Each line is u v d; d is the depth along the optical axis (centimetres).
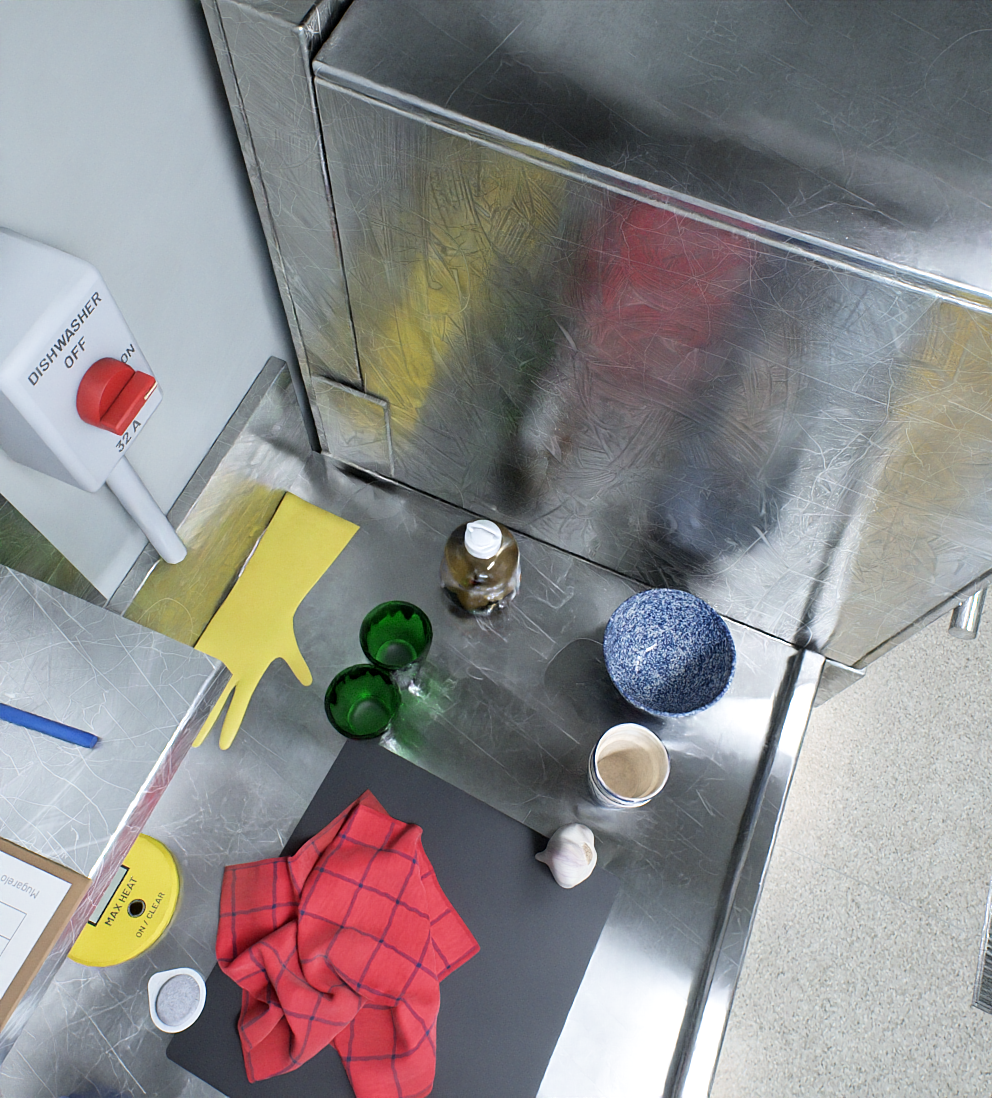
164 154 72.9
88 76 62.7
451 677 109.0
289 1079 91.8
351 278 84.9
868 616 98.6
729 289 66.7
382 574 114.2
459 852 100.7
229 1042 93.0
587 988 96.1
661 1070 93.5
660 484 93.0
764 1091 172.2
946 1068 175.2
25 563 75.9
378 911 97.3
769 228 60.9
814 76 66.1
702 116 64.3
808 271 62.5
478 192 68.9
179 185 76.1
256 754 104.6
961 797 195.0
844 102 65.1
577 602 113.5
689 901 99.8
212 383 93.4
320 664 109.2
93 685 56.8
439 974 95.7
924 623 95.2
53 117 61.2
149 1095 91.4
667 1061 93.8
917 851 190.2
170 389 86.4
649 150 62.9
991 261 59.7
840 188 62.0
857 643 104.9
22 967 50.2
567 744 106.2
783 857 188.6
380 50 65.9
